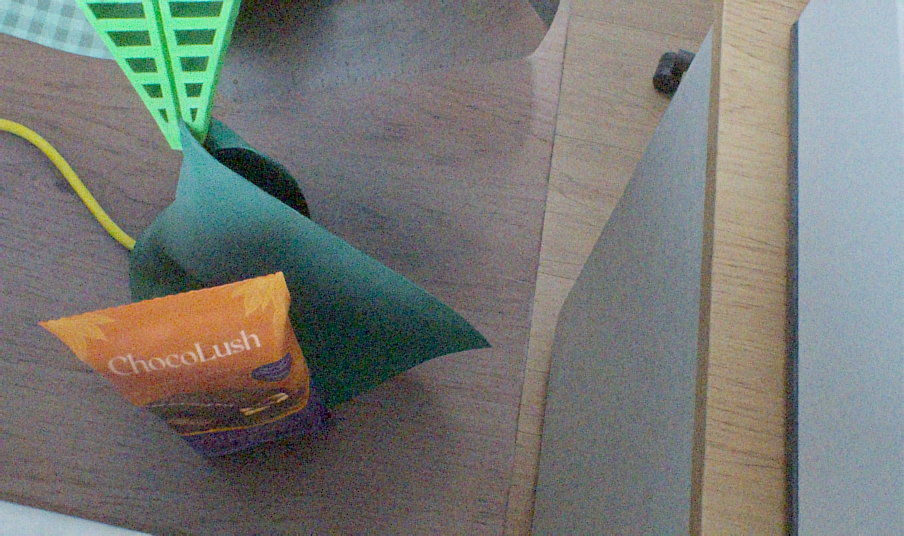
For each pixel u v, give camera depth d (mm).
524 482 1139
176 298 235
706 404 434
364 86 494
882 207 362
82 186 455
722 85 507
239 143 279
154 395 275
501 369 434
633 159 1335
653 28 1432
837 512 357
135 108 480
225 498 404
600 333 800
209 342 253
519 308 447
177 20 242
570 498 816
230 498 404
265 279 239
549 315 1230
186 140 262
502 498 410
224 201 287
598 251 892
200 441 346
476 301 447
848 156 403
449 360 435
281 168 321
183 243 334
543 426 1169
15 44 492
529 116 492
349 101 489
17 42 493
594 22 1430
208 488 405
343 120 484
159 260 424
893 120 365
